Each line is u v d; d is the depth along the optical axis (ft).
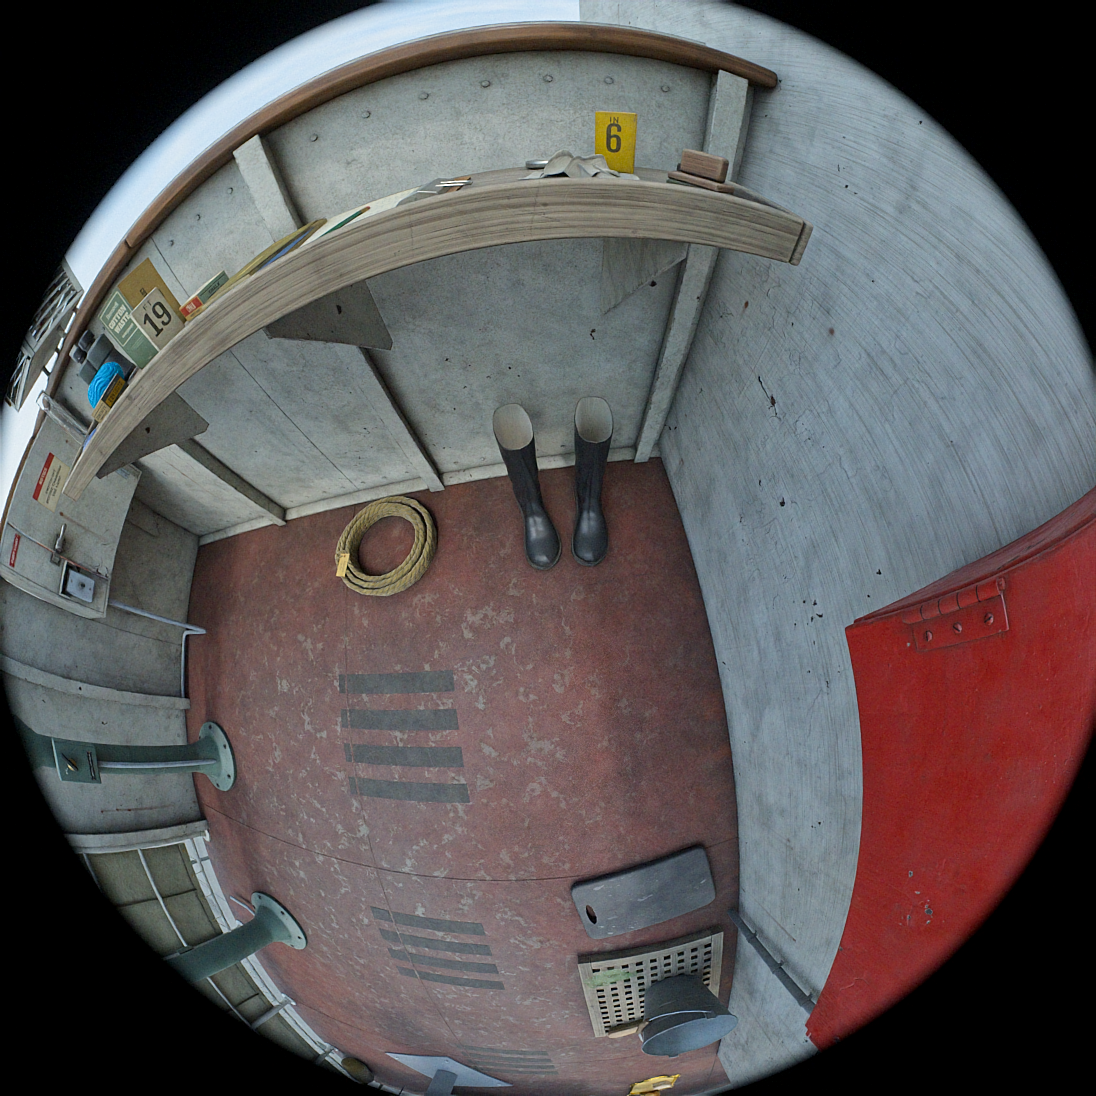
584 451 2.369
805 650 1.535
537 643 2.894
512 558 3.191
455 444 3.143
